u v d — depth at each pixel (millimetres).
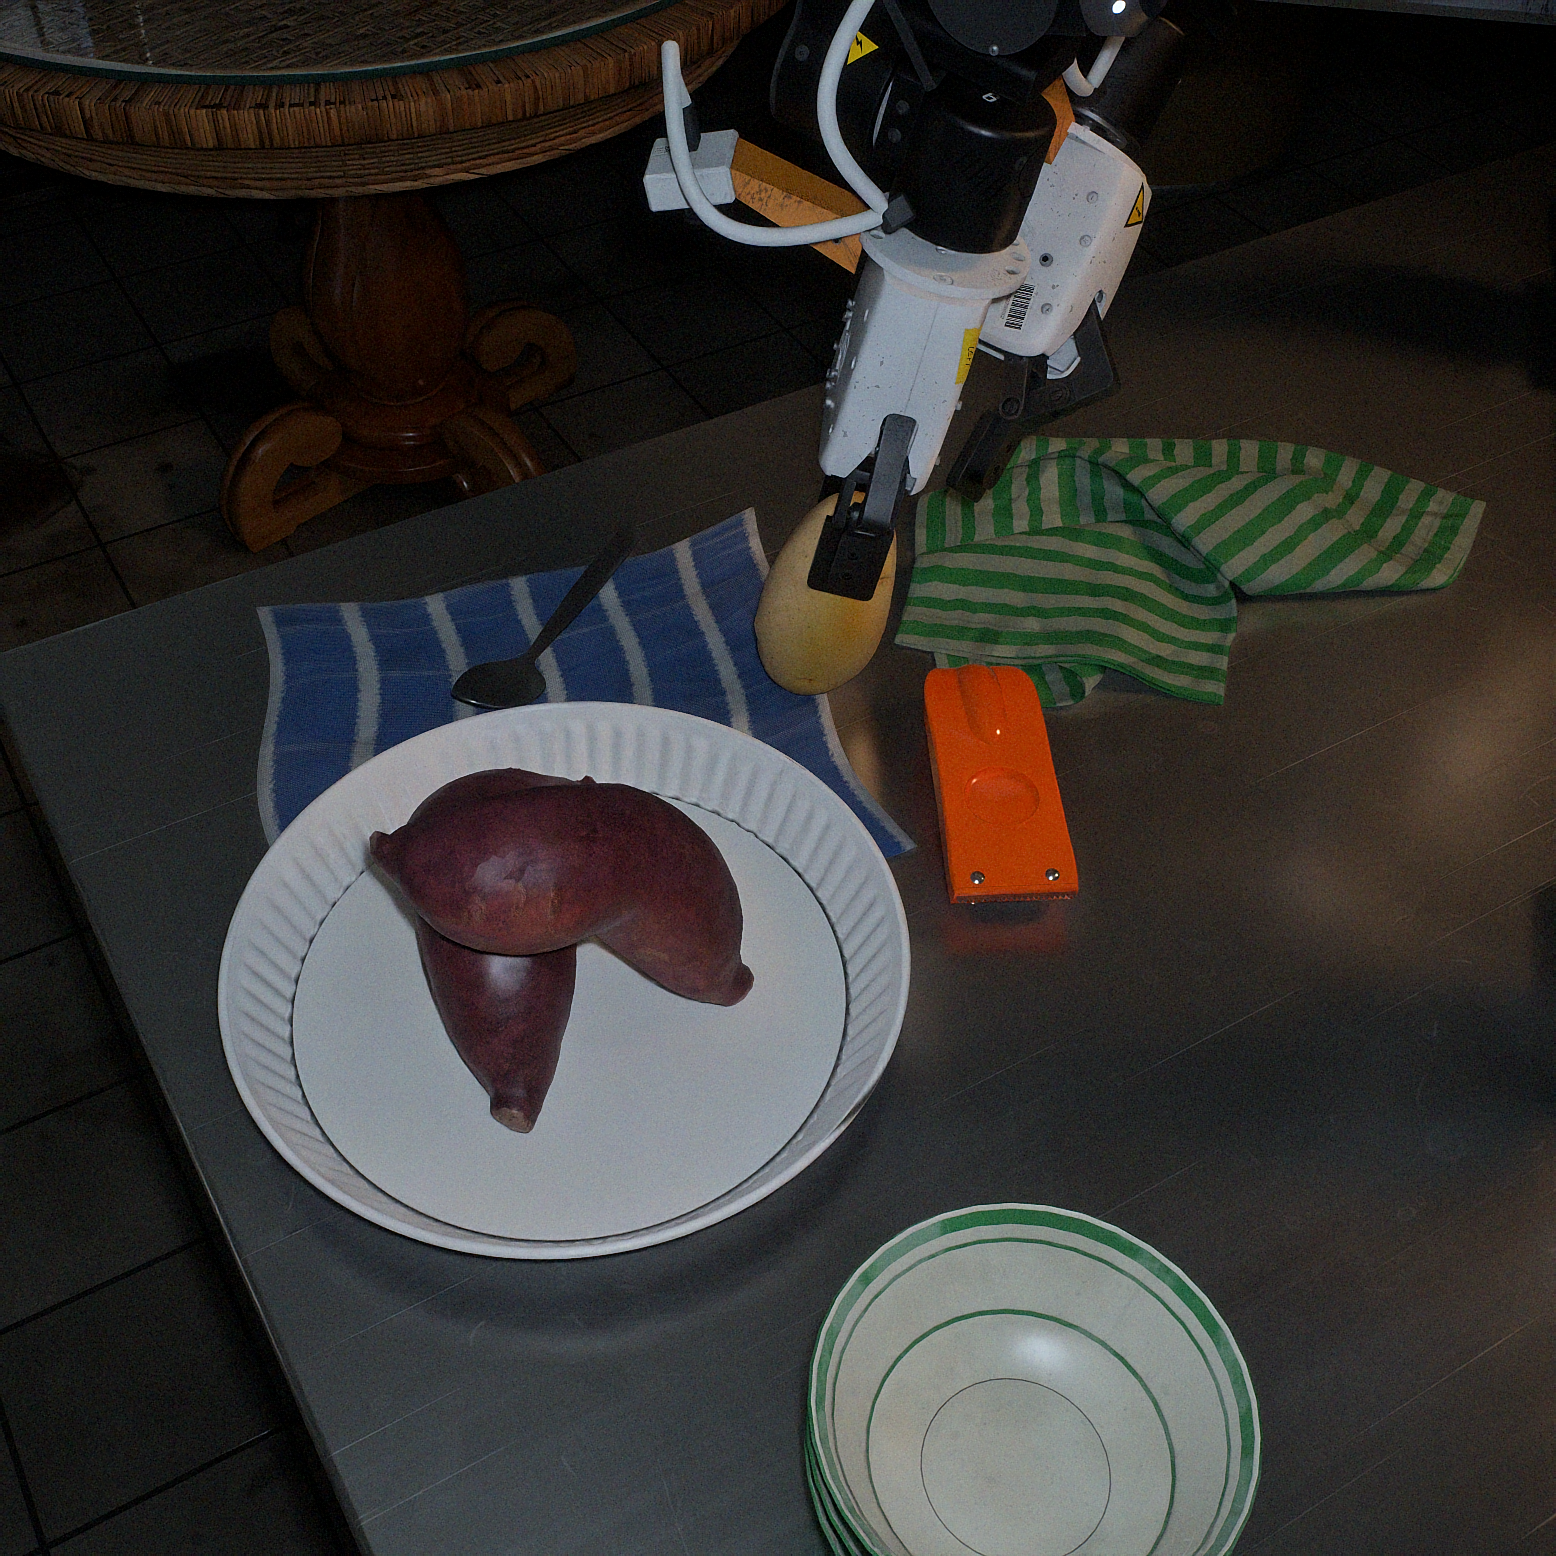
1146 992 809
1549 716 935
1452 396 1131
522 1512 646
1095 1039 791
